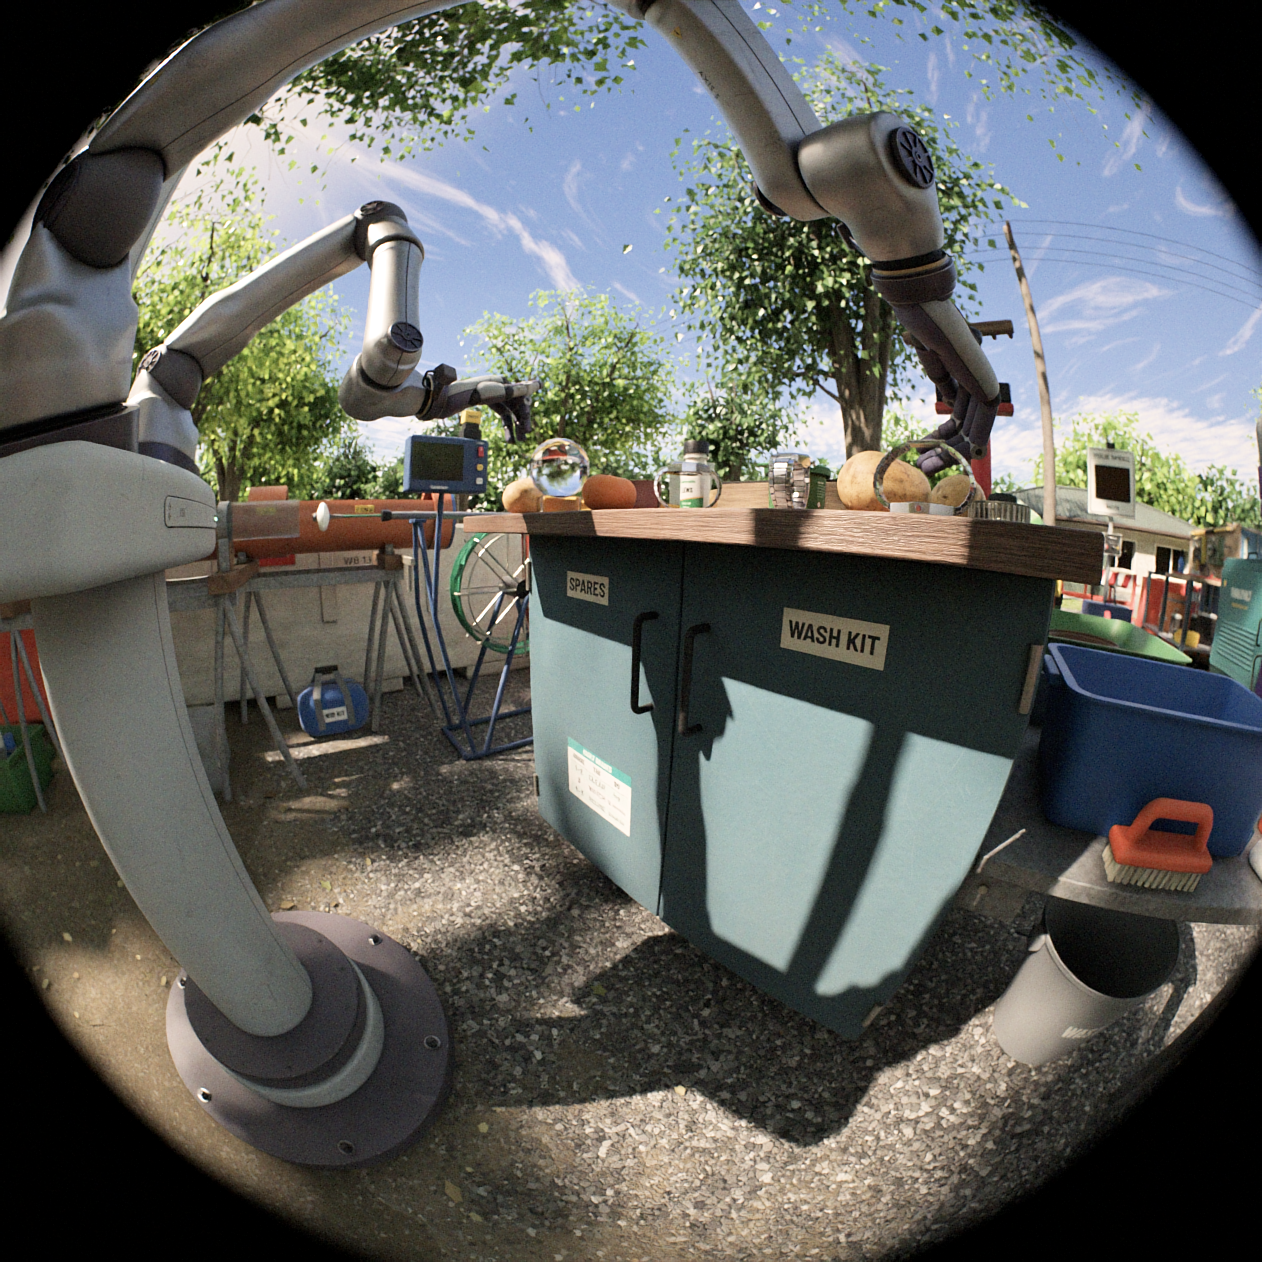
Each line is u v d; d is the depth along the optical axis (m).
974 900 0.320
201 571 1.213
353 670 1.654
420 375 0.460
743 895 0.513
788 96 0.147
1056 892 0.222
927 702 0.338
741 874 0.515
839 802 0.409
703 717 0.553
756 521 0.316
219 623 0.781
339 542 1.293
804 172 0.176
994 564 0.192
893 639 0.363
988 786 0.287
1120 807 0.230
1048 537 0.165
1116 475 2.243
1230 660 0.729
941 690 0.328
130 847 0.158
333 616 1.641
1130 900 0.147
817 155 0.158
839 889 0.403
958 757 0.313
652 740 0.633
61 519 0.074
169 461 0.282
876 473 0.294
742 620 0.497
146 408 0.250
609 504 0.522
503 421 0.628
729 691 0.519
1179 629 1.443
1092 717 0.271
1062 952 0.329
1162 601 1.759
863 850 0.384
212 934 0.206
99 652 0.161
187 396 0.325
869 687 0.384
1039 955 0.284
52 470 0.064
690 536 0.367
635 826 0.684
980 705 0.299
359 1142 0.141
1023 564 0.178
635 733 0.662
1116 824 0.216
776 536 0.304
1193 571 1.314
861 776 0.390
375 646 1.748
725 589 0.512
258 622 1.407
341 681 1.377
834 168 0.157
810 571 0.426
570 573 0.761
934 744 0.332
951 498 0.398
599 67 2.726
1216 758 0.127
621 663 0.673
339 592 1.661
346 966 0.388
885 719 0.371
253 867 0.619
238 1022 0.192
